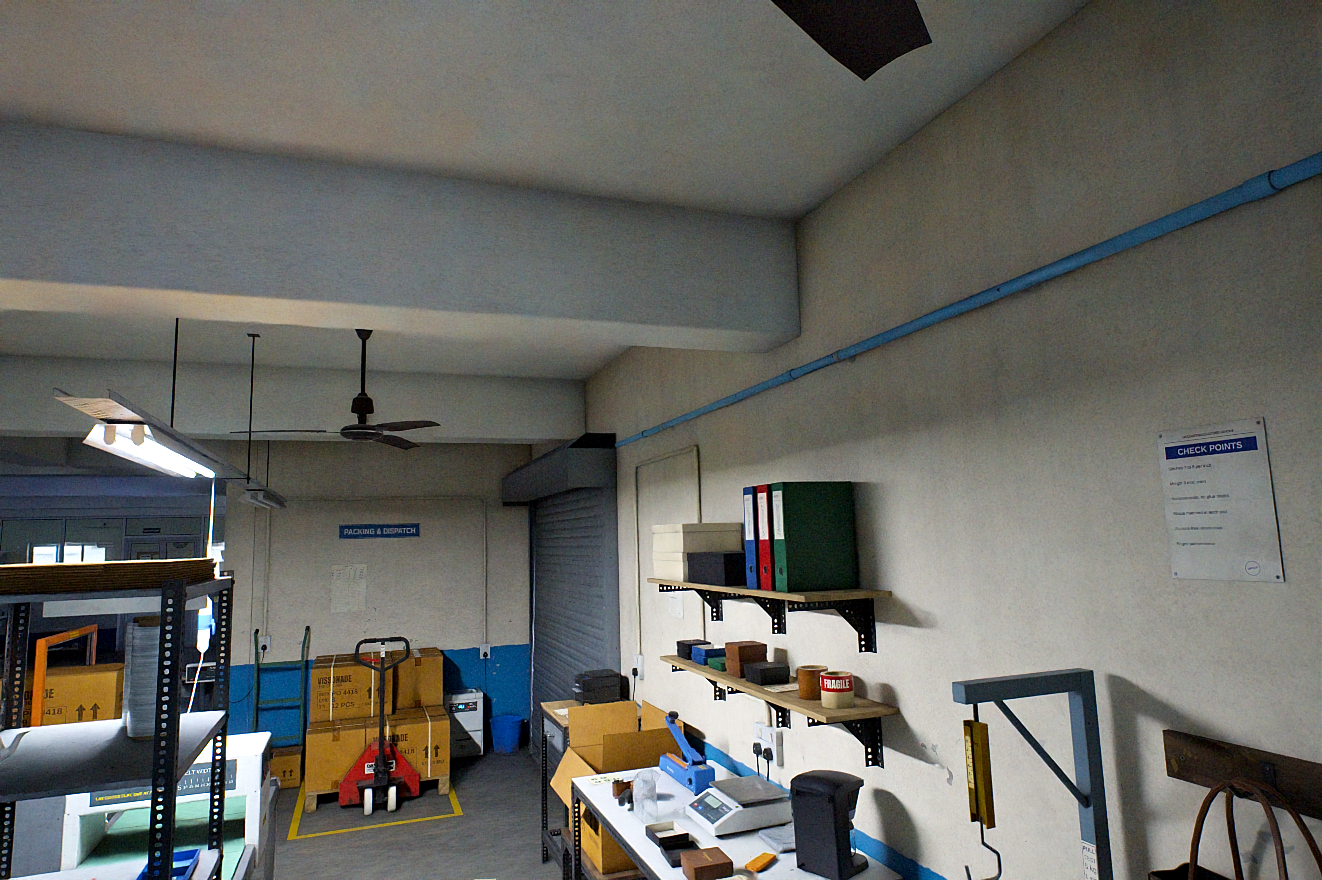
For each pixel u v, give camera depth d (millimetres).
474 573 7488
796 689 2720
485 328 2756
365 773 5741
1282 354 1419
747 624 3368
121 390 4895
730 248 2932
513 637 7535
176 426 4973
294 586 6944
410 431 5459
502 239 2634
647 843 2657
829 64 2032
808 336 2945
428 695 6575
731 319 2894
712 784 2920
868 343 2482
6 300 2308
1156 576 1637
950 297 2231
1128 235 1638
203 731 2140
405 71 2009
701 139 2396
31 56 1906
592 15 1816
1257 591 1451
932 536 2283
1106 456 1752
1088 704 1708
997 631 2043
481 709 7046
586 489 5791
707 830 2721
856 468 2642
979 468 2114
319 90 2082
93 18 1777
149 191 2287
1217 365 1527
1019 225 1999
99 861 2820
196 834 3062
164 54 1913
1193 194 1578
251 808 2962
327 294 2419
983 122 2123
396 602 7216
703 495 3830
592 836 3640
